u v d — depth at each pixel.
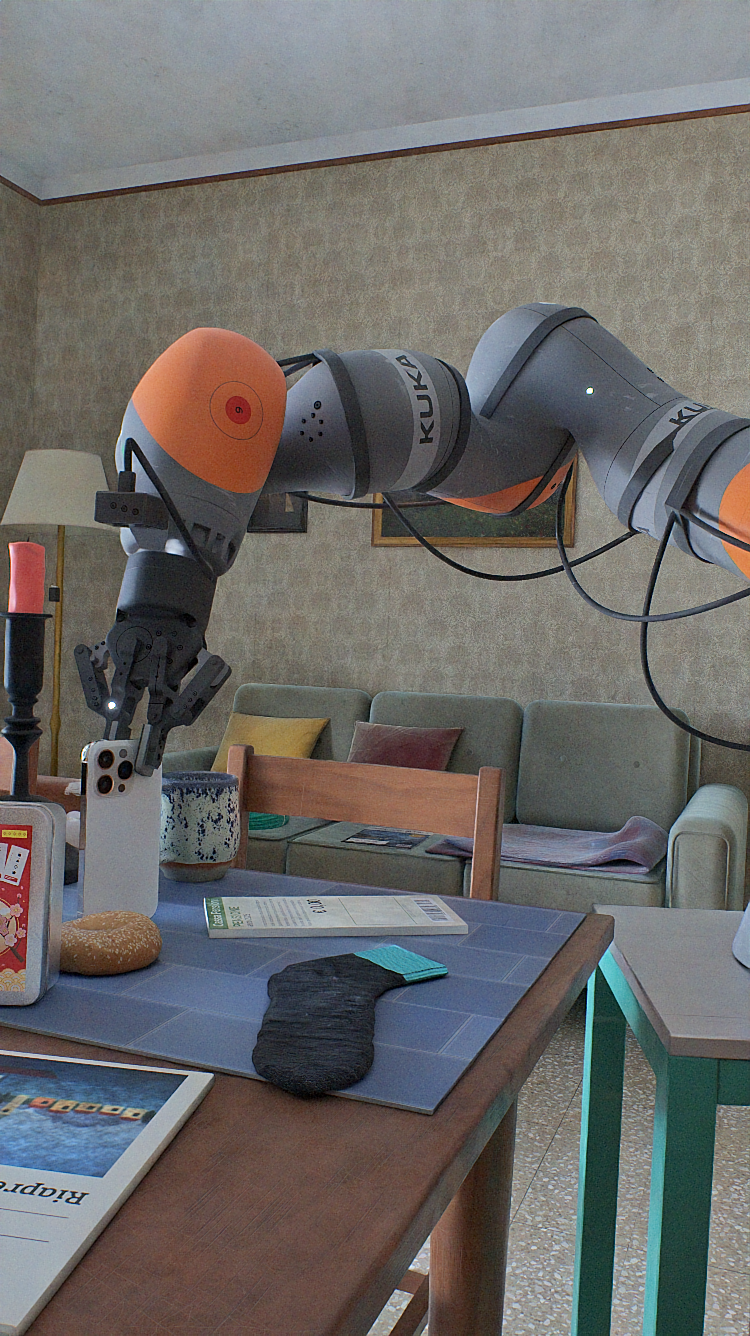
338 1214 0.435
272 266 3.956
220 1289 0.381
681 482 0.977
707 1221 0.764
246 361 0.887
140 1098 0.521
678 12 3.019
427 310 3.740
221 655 4.051
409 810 1.328
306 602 3.921
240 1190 0.451
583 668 3.559
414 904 0.917
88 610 4.267
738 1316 1.607
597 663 3.542
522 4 3.014
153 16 3.141
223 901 0.901
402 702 3.512
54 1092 0.524
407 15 3.091
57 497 3.672
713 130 3.388
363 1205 0.443
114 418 4.213
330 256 3.871
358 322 3.835
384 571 3.810
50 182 4.312
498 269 3.647
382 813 1.345
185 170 4.085
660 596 3.466
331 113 3.697
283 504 3.940
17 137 3.958
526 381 1.082
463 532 3.694
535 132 3.584
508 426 1.109
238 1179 0.460
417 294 3.753
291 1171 0.469
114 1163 0.456
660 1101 0.780
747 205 3.354
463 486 1.087
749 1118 2.306
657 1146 0.783
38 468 3.702
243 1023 0.640
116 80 3.521
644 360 3.475
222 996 0.686
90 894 0.816
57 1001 0.664
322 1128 0.512
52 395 4.319
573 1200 1.936
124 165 4.172
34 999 0.646
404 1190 0.457
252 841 3.042
